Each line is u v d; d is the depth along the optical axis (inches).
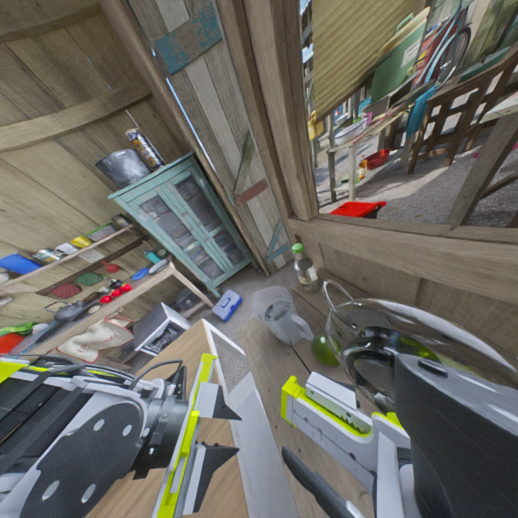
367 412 13.75
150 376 25.90
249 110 17.04
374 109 82.42
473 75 67.76
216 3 14.47
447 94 70.93
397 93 83.72
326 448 5.25
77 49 50.30
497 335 12.88
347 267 20.25
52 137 53.06
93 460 6.92
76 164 56.46
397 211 72.50
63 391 9.08
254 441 32.64
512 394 2.65
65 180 57.08
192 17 37.06
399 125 99.73
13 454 7.39
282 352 19.18
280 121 14.38
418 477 2.32
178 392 20.78
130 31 36.35
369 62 80.31
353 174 83.20
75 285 70.00
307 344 18.62
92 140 55.65
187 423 9.57
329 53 72.18
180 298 78.07
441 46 153.05
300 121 14.34
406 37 71.11
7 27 46.22
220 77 41.65
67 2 47.27
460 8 133.09
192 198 57.70
